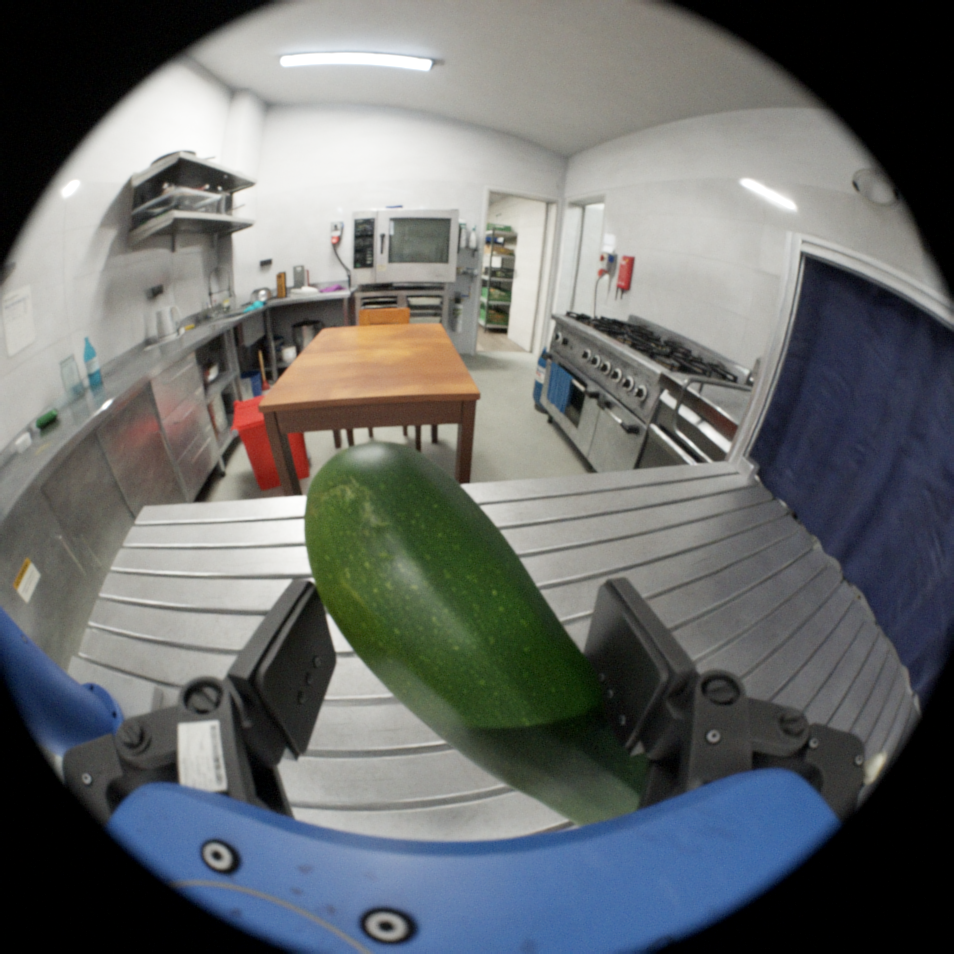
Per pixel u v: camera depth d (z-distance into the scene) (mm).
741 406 1026
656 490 539
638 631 64
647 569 396
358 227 2308
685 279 1733
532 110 1774
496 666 64
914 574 172
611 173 2093
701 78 541
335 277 3153
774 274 1052
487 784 195
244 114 1306
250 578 347
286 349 3011
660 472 587
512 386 3242
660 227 1796
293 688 58
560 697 67
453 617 65
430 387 1059
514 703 63
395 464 78
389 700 263
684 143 1202
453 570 69
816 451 442
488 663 64
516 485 525
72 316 690
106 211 615
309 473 1884
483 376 3415
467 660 63
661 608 345
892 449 248
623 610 72
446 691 63
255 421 1522
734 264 1299
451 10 502
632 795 59
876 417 280
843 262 236
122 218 787
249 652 51
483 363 3781
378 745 216
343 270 3129
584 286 3505
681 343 1788
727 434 920
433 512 74
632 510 504
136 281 1179
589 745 64
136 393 913
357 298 2728
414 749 226
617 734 62
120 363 1192
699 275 1601
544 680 67
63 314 613
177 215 1016
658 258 1927
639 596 75
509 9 459
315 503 75
